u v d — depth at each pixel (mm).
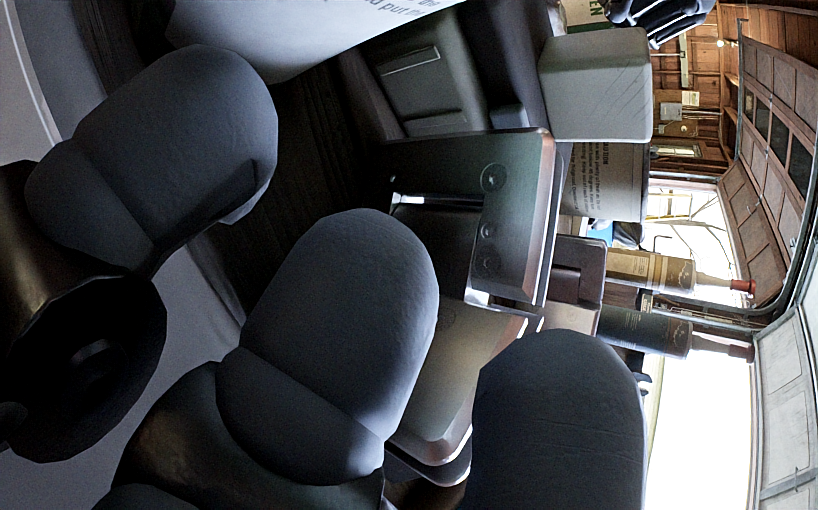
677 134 5044
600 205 237
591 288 277
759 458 1134
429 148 131
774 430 1131
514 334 89
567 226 493
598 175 222
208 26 53
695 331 2175
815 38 1324
